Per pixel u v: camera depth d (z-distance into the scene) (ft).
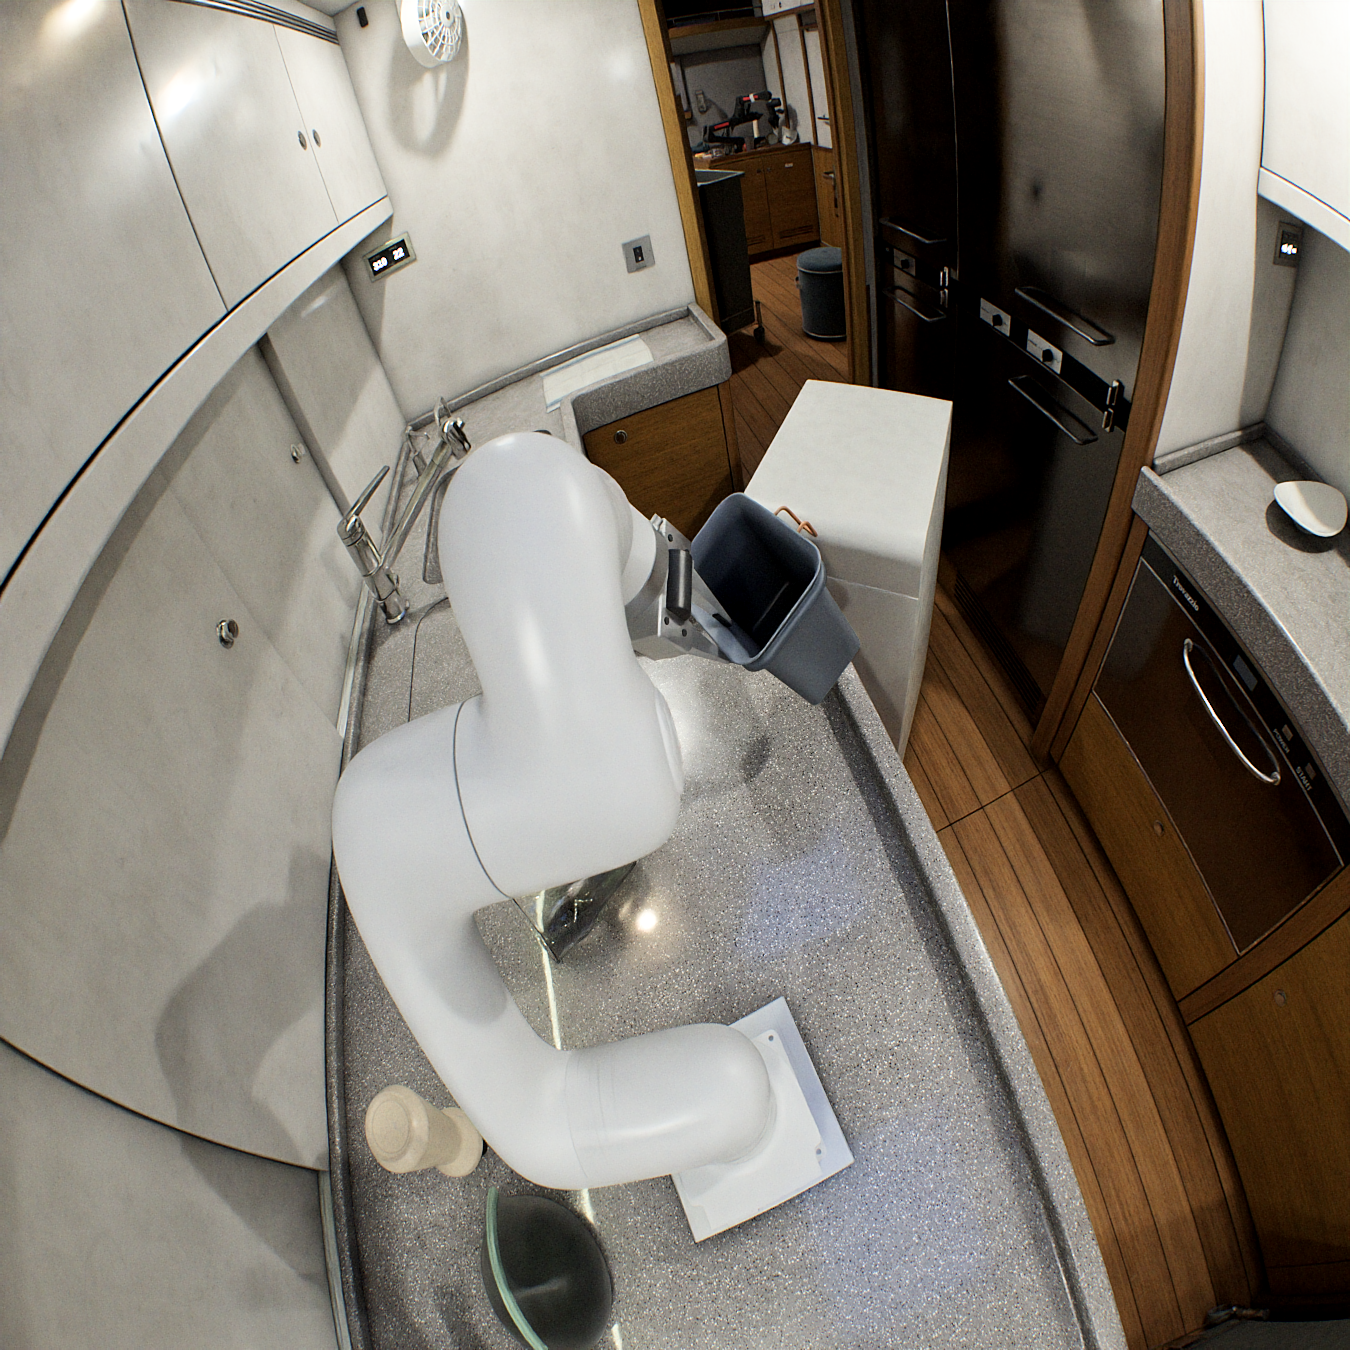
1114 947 4.037
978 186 3.415
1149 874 3.690
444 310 4.762
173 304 1.196
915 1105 1.583
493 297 4.838
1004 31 2.294
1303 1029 1.875
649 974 2.046
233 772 1.947
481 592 0.677
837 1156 1.508
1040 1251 1.167
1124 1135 3.118
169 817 1.504
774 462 3.890
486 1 3.026
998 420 4.430
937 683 6.055
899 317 5.410
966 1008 1.717
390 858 0.716
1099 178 2.292
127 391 0.997
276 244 1.925
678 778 0.789
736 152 11.290
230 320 1.551
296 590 2.887
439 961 0.810
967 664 6.099
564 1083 0.989
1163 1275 2.245
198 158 1.242
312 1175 1.600
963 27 2.598
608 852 0.749
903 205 4.483
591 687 0.699
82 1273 0.450
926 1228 1.339
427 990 0.793
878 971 1.874
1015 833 4.922
